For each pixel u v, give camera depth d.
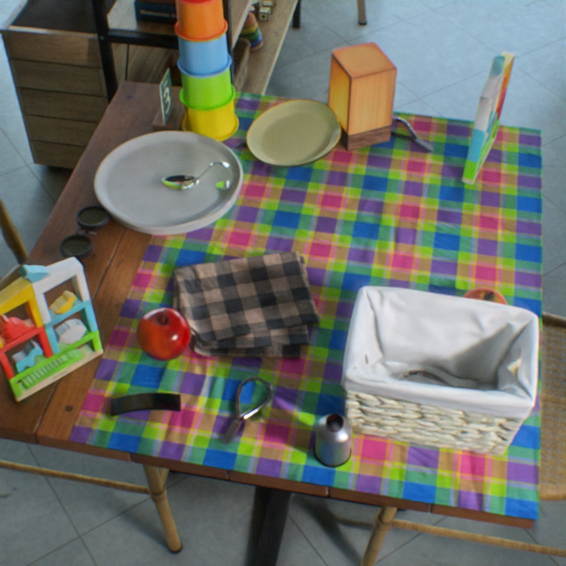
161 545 1.900
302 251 1.439
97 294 1.376
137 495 1.979
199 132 1.608
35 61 2.385
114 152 1.567
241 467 1.177
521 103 2.944
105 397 1.248
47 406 1.242
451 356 1.219
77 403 1.242
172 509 1.957
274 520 1.886
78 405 1.240
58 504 1.960
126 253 1.434
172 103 1.644
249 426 1.219
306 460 1.185
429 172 1.569
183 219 1.473
